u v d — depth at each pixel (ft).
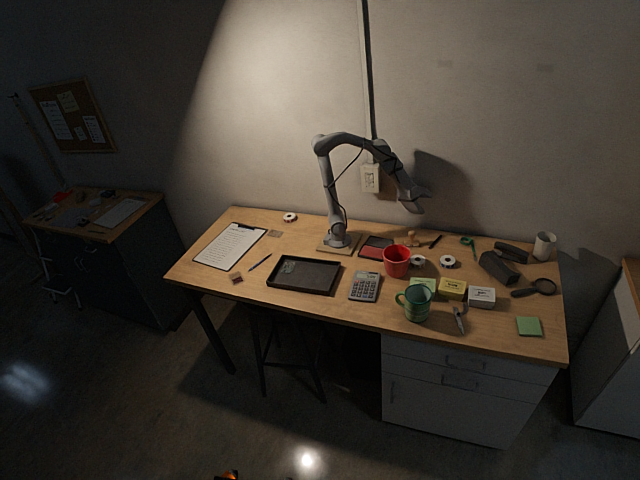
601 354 4.624
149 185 7.087
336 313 4.282
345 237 5.164
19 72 6.353
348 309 4.306
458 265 4.629
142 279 6.955
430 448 5.471
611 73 3.184
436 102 4.118
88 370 7.433
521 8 3.148
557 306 3.889
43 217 7.110
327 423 6.051
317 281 4.717
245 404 6.504
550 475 4.818
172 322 7.952
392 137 4.626
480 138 4.190
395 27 3.728
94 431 6.269
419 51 3.808
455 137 4.306
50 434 6.268
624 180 3.770
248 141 5.505
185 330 8.080
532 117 3.785
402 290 4.427
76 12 4.983
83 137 6.844
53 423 6.453
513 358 3.575
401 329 3.982
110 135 6.538
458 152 4.415
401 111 4.354
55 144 7.448
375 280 4.538
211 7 4.271
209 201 6.719
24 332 8.585
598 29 3.005
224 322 8.141
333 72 4.336
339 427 5.968
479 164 4.405
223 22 4.362
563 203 4.265
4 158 8.804
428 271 4.618
